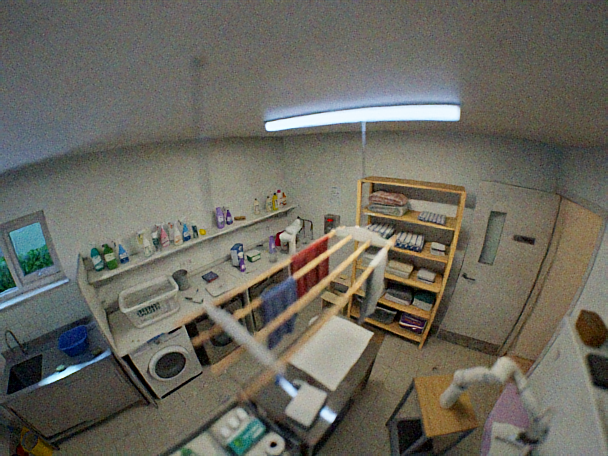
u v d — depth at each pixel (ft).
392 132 7.131
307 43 1.181
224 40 1.060
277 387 3.925
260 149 9.810
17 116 0.948
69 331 4.411
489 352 5.727
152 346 5.319
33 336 3.735
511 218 4.685
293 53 1.339
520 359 4.845
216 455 2.609
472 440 3.151
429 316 6.679
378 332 5.121
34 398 2.457
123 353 4.454
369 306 3.725
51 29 0.405
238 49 1.210
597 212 1.611
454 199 6.263
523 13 0.336
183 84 1.724
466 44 0.834
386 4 0.680
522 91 1.170
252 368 7.208
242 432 2.966
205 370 7.048
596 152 1.534
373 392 5.804
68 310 4.765
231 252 8.732
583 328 1.211
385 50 1.196
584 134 1.335
